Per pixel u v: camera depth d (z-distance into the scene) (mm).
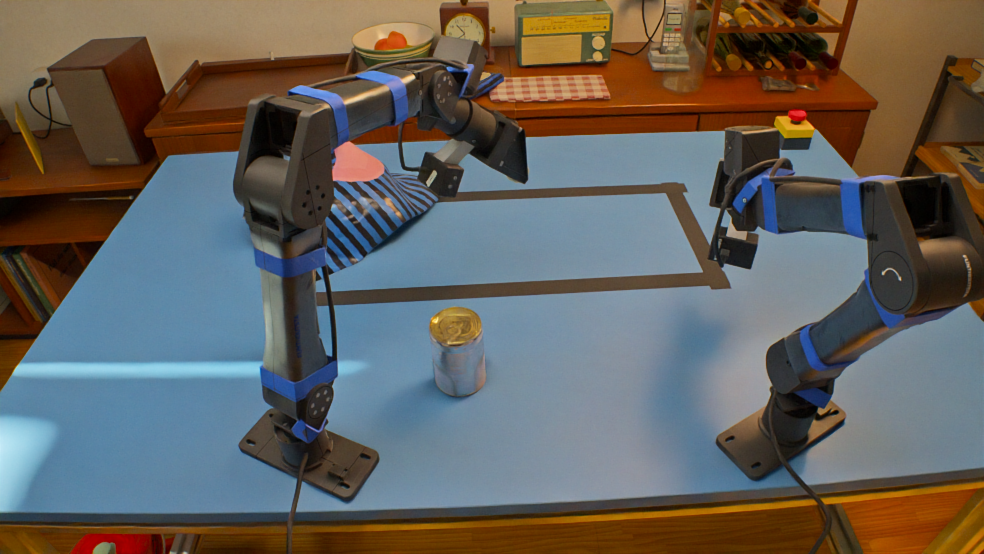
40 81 1952
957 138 2274
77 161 1900
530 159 1418
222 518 775
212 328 1025
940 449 798
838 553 1364
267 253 659
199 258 1173
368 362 958
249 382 933
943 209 564
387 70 755
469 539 1632
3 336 2242
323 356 750
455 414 878
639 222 1219
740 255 911
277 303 686
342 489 779
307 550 1616
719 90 1717
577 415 870
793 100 1662
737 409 867
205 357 974
